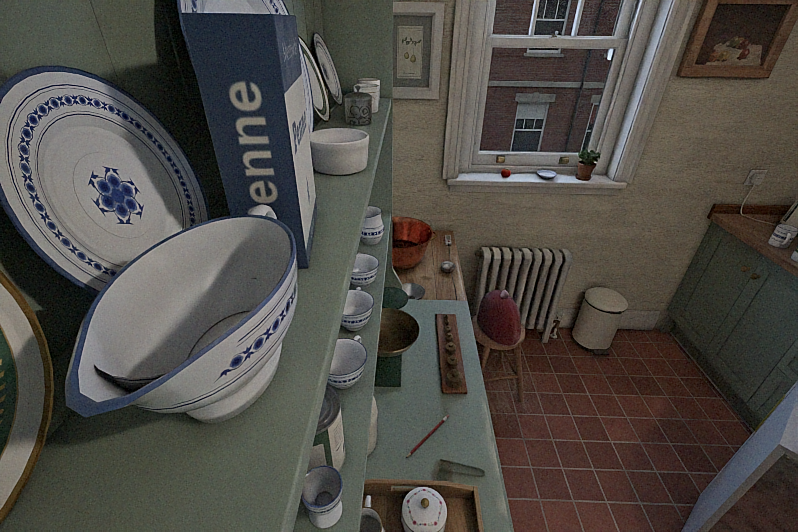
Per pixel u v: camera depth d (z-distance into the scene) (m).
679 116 1.977
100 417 0.214
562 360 2.478
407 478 0.930
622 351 2.552
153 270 0.223
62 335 0.259
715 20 1.737
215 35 0.242
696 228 2.317
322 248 0.374
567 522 1.675
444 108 1.988
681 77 1.880
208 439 0.204
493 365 2.435
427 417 1.073
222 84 0.258
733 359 2.123
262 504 0.177
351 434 0.600
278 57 0.253
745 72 1.822
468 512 0.858
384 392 1.143
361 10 0.988
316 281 0.327
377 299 0.891
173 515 0.172
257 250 0.269
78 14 0.265
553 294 2.456
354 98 0.779
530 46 1.937
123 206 0.283
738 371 2.089
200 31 0.241
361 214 0.442
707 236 2.317
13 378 0.187
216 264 0.262
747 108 1.948
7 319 0.189
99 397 0.138
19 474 0.179
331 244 0.381
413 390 1.151
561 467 1.882
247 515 0.173
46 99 0.236
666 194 2.207
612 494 1.777
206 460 0.194
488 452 0.988
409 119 2.023
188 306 0.244
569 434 2.033
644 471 1.870
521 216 2.307
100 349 0.167
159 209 0.317
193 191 0.349
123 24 0.307
